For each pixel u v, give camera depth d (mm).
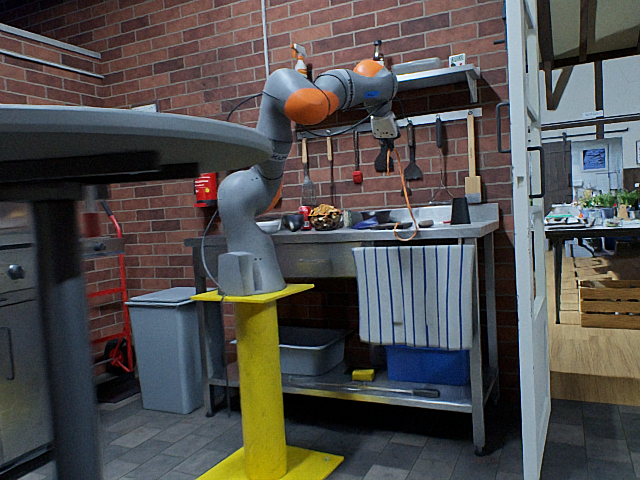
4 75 2884
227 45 3051
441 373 2263
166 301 2602
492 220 2427
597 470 1865
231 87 3063
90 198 691
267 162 1755
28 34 3011
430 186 2609
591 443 2069
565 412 2379
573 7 8996
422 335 1989
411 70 2412
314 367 2480
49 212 671
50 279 676
